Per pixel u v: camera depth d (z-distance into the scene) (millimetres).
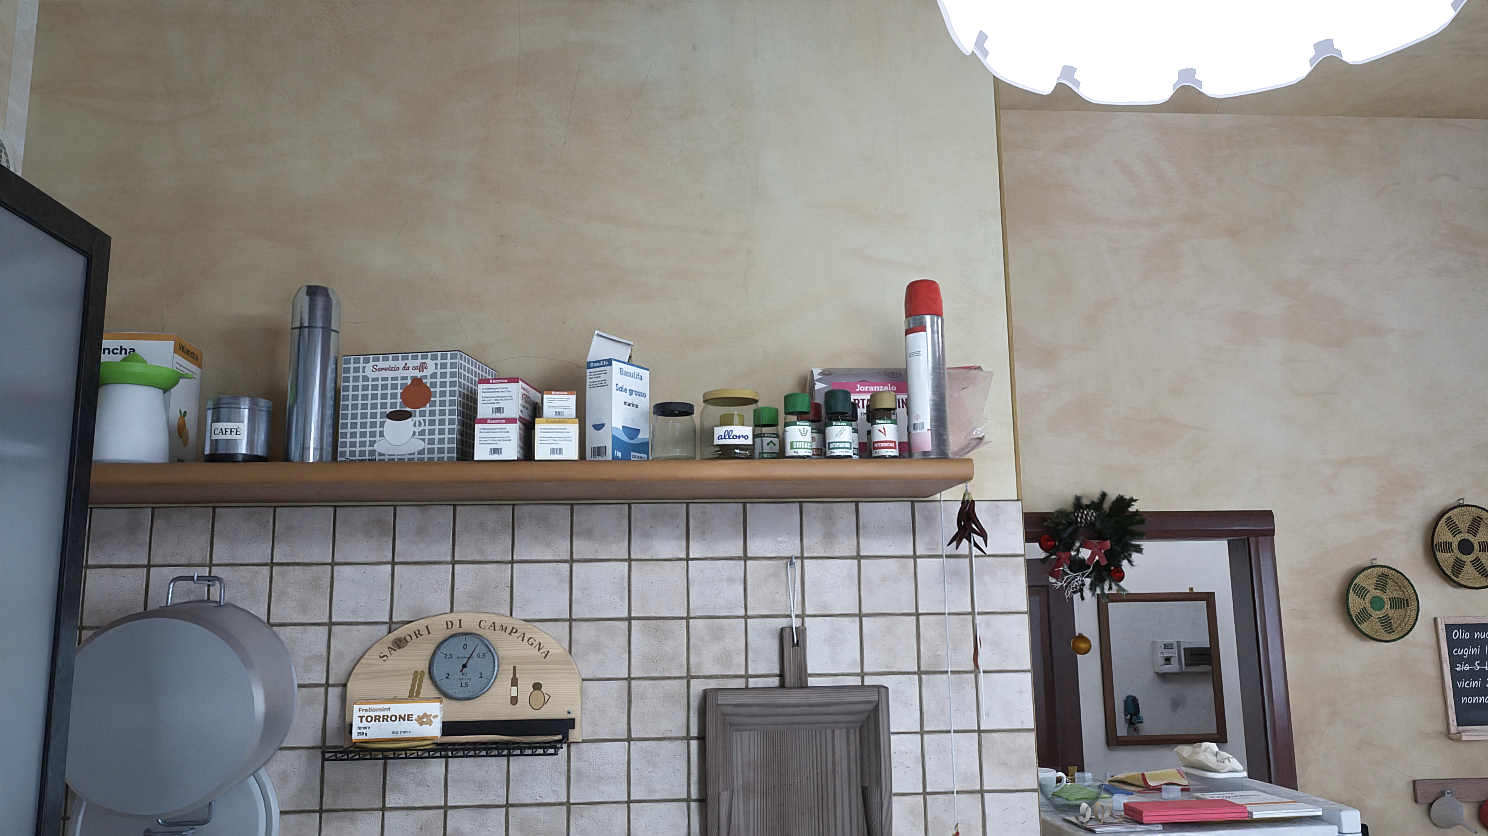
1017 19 883
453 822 1863
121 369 1665
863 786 1902
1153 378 3547
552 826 1874
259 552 1914
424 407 1751
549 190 2073
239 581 1904
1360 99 3632
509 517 1957
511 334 2021
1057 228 3610
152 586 1891
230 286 1997
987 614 1995
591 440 1732
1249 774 3461
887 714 1891
